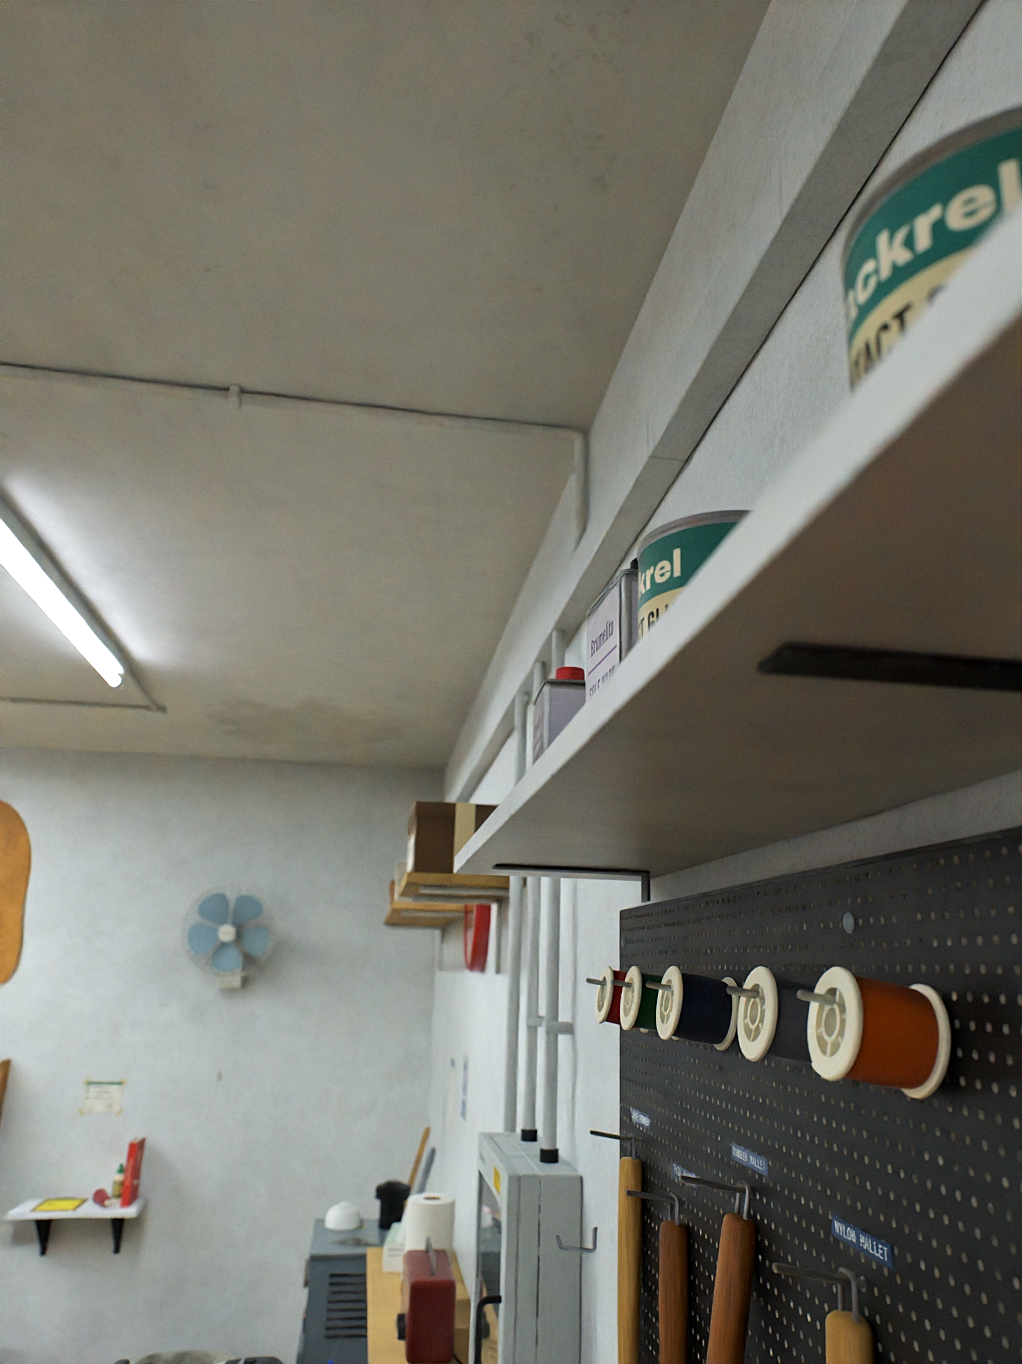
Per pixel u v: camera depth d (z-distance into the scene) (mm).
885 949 552
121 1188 3883
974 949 473
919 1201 505
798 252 777
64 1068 4017
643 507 1204
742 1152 732
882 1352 532
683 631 319
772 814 647
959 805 544
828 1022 507
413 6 951
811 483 229
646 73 1012
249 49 1001
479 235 1237
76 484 1917
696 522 553
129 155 1135
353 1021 4226
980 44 581
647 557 577
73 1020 4067
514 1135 1652
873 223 324
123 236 1260
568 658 1714
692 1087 850
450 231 1232
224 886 4026
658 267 1283
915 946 522
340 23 970
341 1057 4182
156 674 3171
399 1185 3269
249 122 1085
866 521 230
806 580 265
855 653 316
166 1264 3894
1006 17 558
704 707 394
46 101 1070
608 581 1436
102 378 1551
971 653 320
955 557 249
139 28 984
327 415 1648
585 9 949
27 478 1900
